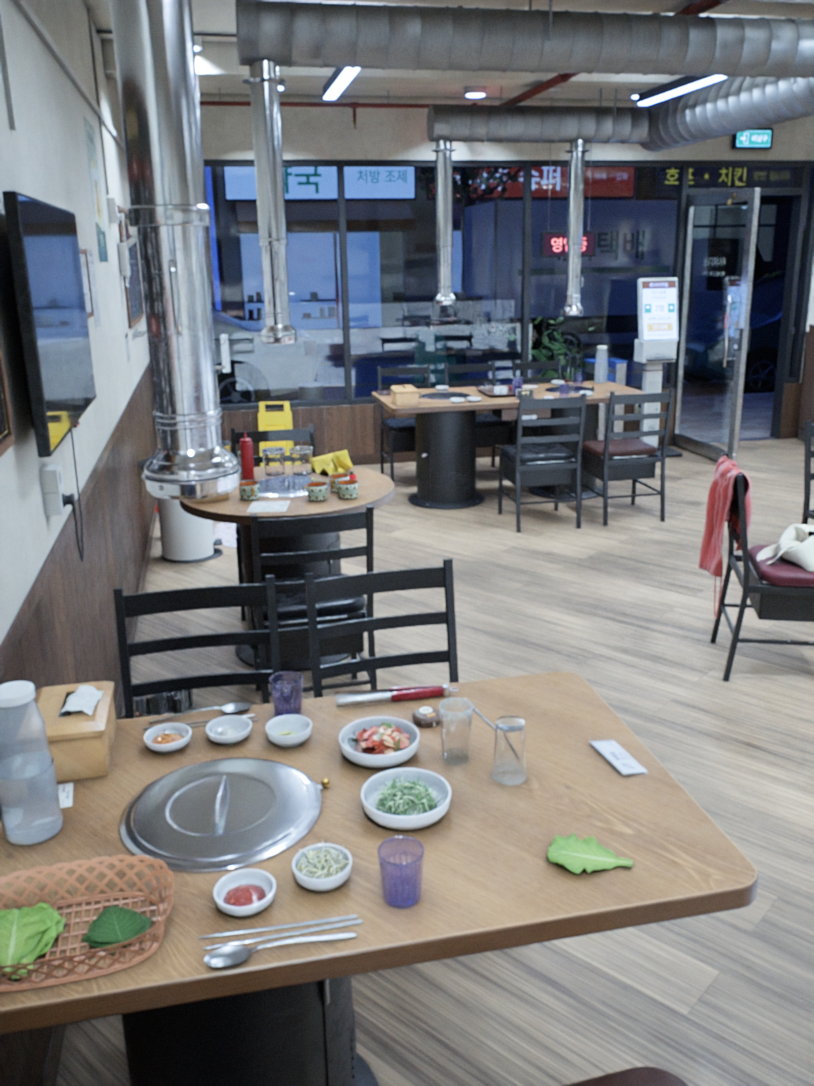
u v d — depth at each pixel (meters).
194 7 4.427
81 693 1.829
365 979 2.241
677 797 1.659
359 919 1.368
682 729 3.382
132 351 5.472
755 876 1.446
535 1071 1.980
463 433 6.300
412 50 3.491
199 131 1.317
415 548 5.525
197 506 3.670
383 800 1.616
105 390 3.934
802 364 8.357
